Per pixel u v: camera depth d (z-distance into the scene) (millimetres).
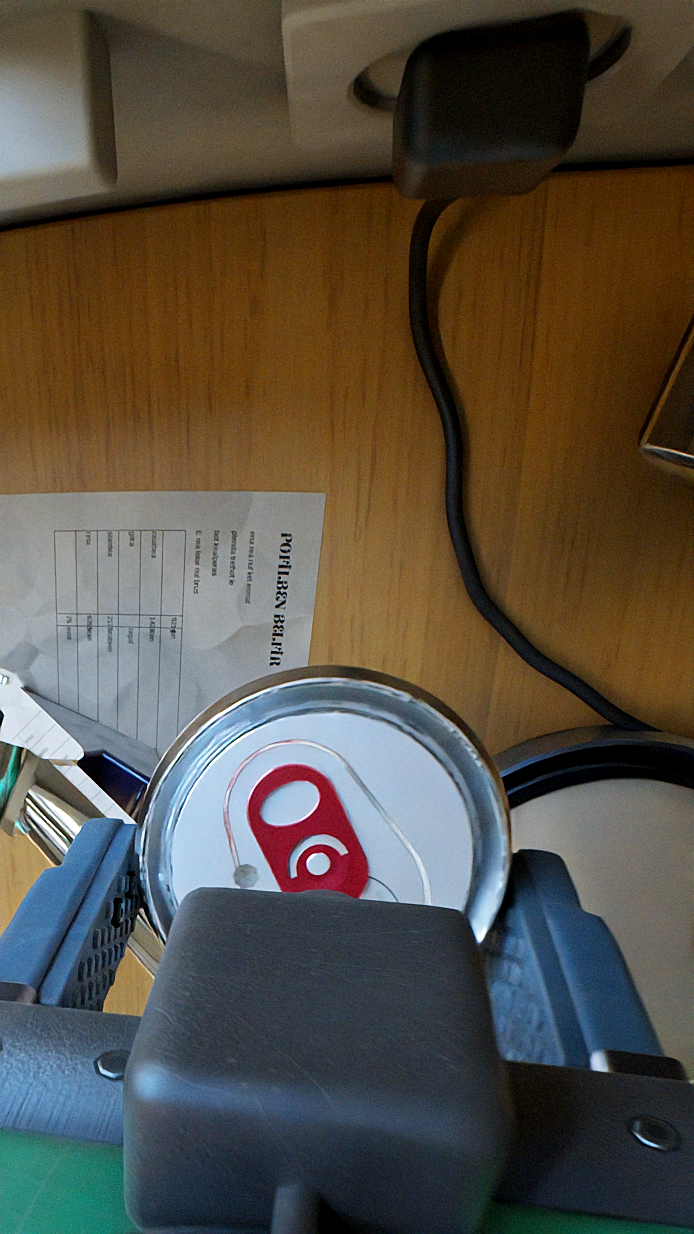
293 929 68
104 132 150
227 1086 55
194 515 312
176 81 165
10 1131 77
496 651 310
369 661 327
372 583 309
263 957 65
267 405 282
